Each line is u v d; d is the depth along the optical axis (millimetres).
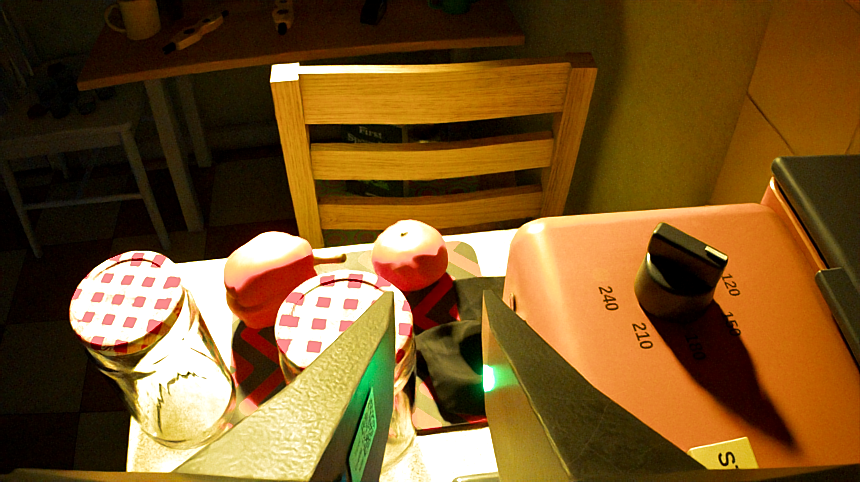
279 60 1246
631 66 883
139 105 1644
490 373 111
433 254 598
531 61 826
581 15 1042
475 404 536
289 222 1977
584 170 1125
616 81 942
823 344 225
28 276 1811
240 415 532
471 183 1411
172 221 1977
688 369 220
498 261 658
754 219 272
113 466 1414
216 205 2026
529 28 1341
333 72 804
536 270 256
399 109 842
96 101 1643
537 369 95
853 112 450
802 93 514
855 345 214
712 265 218
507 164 951
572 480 70
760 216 273
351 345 103
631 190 938
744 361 222
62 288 1784
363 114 847
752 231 267
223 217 1990
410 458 513
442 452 517
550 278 251
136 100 1638
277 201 2039
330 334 408
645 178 886
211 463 73
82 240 1918
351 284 436
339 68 810
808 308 238
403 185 1310
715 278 220
